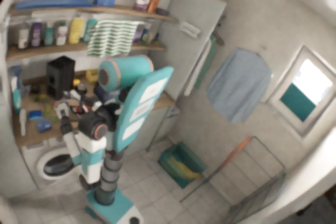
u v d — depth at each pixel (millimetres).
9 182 907
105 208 1366
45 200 1285
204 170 2270
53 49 983
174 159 2388
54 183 1355
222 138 2094
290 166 1541
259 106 1703
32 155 1003
